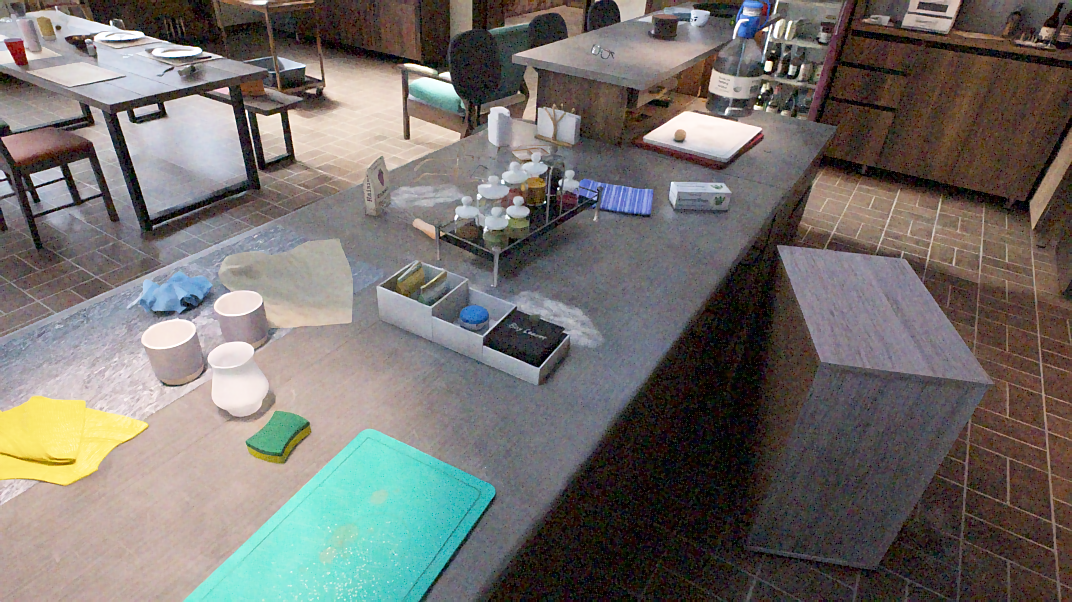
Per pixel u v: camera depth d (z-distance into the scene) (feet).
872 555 6.299
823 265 6.412
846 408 5.339
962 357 5.232
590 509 4.334
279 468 3.376
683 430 6.796
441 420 3.732
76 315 4.386
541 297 4.880
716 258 5.535
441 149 7.374
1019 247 12.748
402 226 5.735
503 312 4.476
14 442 3.336
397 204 6.106
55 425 3.466
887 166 15.010
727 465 7.532
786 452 5.715
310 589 2.787
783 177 7.188
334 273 4.999
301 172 14.036
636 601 6.047
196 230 11.617
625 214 6.177
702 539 6.659
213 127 16.100
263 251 5.233
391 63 22.287
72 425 3.497
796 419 5.487
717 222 6.133
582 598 5.212
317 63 21.783
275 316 4.473
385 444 3.508
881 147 14.899
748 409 7.003
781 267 6.460
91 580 2.805
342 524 3.071
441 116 14.892
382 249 5.370
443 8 21.110
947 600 6.219
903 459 5.553
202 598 2.726
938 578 6.417
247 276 4.813
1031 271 11.932
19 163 10.100
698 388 6.675
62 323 4.304
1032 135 13.261
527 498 3.295
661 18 9.029
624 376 4.149
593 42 8.825
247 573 2.835
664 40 9.185
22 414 3.544
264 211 12.384
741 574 6.342
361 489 3.249
